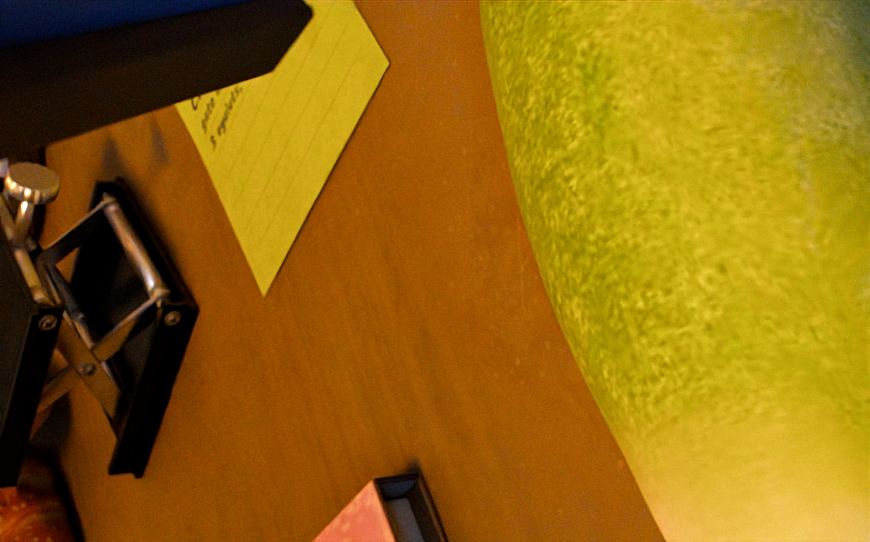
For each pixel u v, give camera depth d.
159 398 0.491
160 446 0.499
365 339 0.379
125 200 0.515
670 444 0.182
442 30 0.347
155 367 0.481
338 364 0.392
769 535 0.172
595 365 0.193
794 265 0.170
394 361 0.367
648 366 0.182
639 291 0.181
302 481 0.410
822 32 0.181
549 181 0.196
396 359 0.366
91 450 0.557
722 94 0.177
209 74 0.065
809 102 0.176
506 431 0.327
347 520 0.356
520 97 0.204
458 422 0.343
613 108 0.185
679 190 0.177
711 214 0.174
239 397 0.445
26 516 0.557
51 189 0.445
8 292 0.449
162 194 0.494
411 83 0.359
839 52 0.181
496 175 0.329
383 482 0.348
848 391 0.166
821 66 0.179
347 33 0.384
